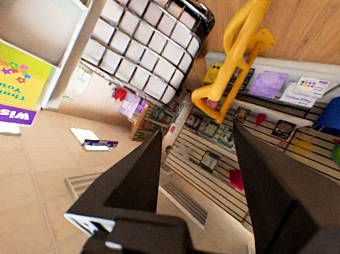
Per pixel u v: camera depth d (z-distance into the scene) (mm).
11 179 1444
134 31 1130
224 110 1288
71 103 4311
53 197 1482
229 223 2817
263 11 635
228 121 1965
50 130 2857
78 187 1700
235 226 2820
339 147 1303
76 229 1291
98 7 447
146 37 1180
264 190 60
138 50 1185
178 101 3882
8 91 366
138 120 3113
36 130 2593
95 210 51
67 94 4108
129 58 1183
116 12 1096
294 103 1370
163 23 1190
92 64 1097
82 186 1748
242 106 1671
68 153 2391
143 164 86
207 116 2140
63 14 389
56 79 413
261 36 1185
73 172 2001
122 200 65
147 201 89
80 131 3427
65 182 1727
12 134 2099
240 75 1280
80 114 4701
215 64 1799
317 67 1215
